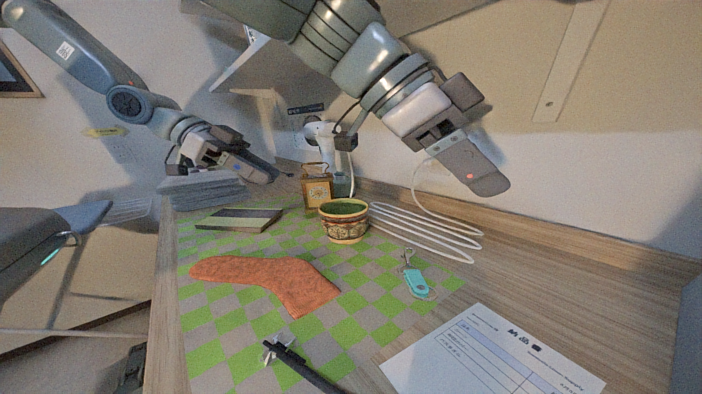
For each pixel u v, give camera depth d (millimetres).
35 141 760
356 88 191
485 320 237
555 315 238
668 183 255
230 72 623
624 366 189
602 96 267
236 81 734
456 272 311
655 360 191
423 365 198
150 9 776
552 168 331
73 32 294
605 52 252
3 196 773
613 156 279
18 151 749
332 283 293
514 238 385
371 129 592
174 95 908
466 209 444
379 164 623
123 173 924
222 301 283
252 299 284
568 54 265
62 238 383
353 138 259
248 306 274
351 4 155
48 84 725
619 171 280
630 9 229
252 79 717
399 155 553
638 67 240
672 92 230
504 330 225
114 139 861
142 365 724
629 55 241
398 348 214
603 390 174
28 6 276
